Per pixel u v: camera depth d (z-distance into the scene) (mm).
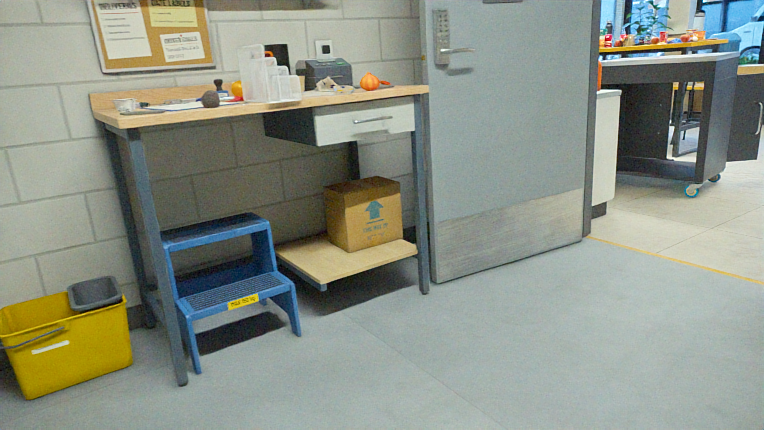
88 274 2071
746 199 3319
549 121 2511
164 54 2050
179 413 1640
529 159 2505
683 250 2603
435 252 2365
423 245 2252
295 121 2002
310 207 2559
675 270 2387
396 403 1608
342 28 2468
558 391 1611
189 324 1792
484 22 2218
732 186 3618
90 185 2014
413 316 2135
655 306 2080
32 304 1933
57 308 1978
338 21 2450
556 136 2554
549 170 2582
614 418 1482
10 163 1864
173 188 2184
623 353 1784
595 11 2554
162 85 2085
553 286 2313
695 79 3261
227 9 2165
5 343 1687
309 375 1785
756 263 2402
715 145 3432
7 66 1807
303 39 2372
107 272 2107
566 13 2415
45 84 1875
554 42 2419
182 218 2228
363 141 2654
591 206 2876
